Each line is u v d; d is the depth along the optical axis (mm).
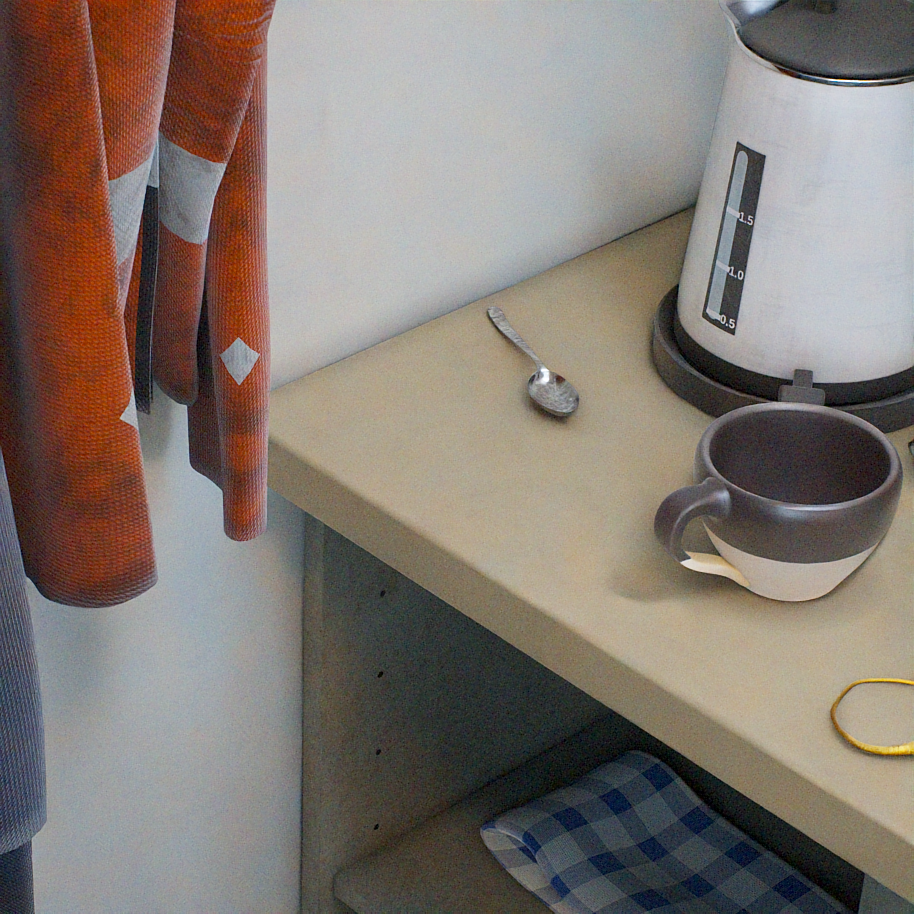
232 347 1353
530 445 1551
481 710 1854
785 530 1375
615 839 1829
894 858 1288
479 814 1870
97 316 1265
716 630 1408
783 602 1431
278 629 1697
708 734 1357
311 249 1569
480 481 1517
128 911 1712
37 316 1270
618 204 1755
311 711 1737
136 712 1635
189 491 1584
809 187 1504
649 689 1378
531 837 1813
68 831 1638
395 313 1646
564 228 1726
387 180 1590
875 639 1406
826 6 1517
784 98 1491
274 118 1503
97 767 1632
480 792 1890
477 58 1599
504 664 1850
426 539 1474
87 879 1670
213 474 1471
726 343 1568
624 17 1679
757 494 1467
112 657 1599
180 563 1606
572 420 1575
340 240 1583
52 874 1645
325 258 1581
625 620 1412
